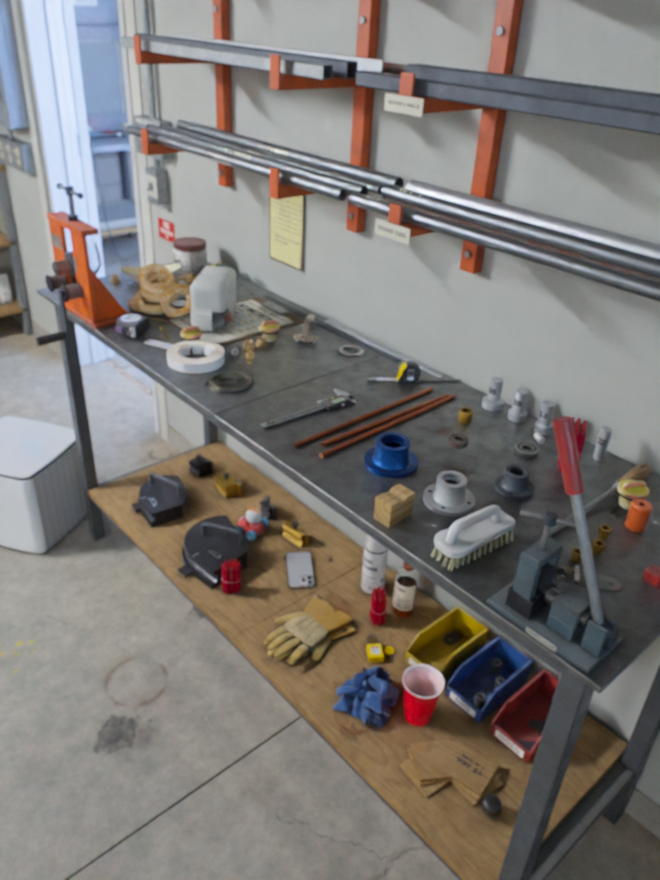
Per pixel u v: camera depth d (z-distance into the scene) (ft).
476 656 5.831
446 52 4.868
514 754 5.360
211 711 6.409
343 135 5.820
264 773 5.923
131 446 10.048
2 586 7.612
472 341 5.481
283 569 6.971
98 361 12.201
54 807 5.597
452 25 4.771
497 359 5.355
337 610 6.536
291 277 6.910
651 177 4.118
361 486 4.333
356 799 5.767
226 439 8.897
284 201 6.595
